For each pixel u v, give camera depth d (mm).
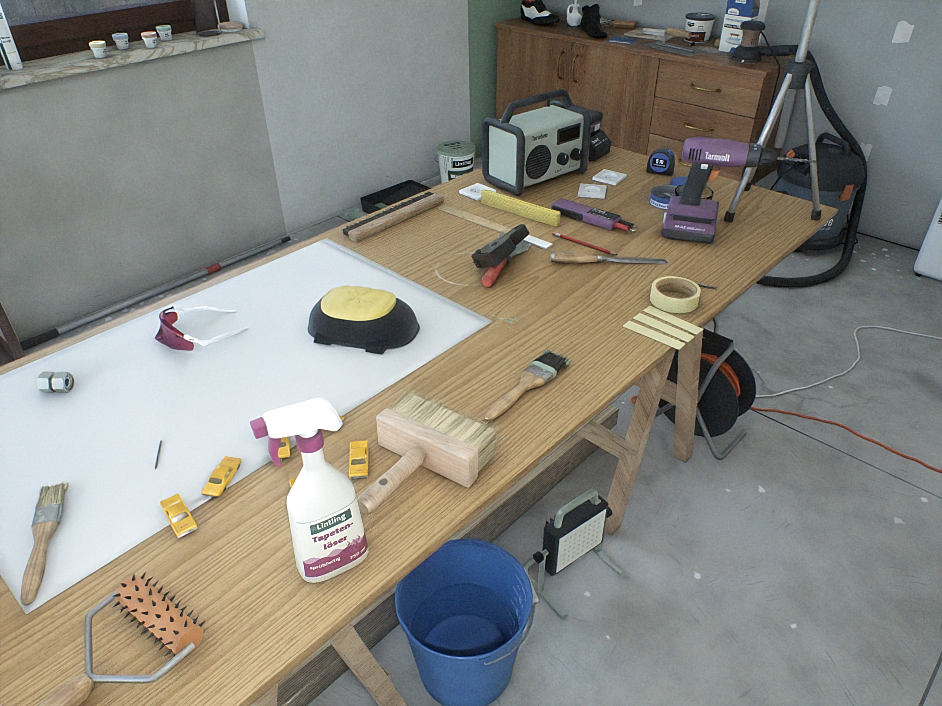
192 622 807
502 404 1149
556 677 1577
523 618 1472
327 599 874
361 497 947
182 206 2918
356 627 1551
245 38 2778
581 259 1547
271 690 1032
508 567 1531
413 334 1326
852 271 3034
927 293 2882
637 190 1881
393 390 1206
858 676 1572
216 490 1005
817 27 3065
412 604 1534
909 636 1649
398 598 1447
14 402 1189
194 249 3037
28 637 836
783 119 1637
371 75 3351
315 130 3245
